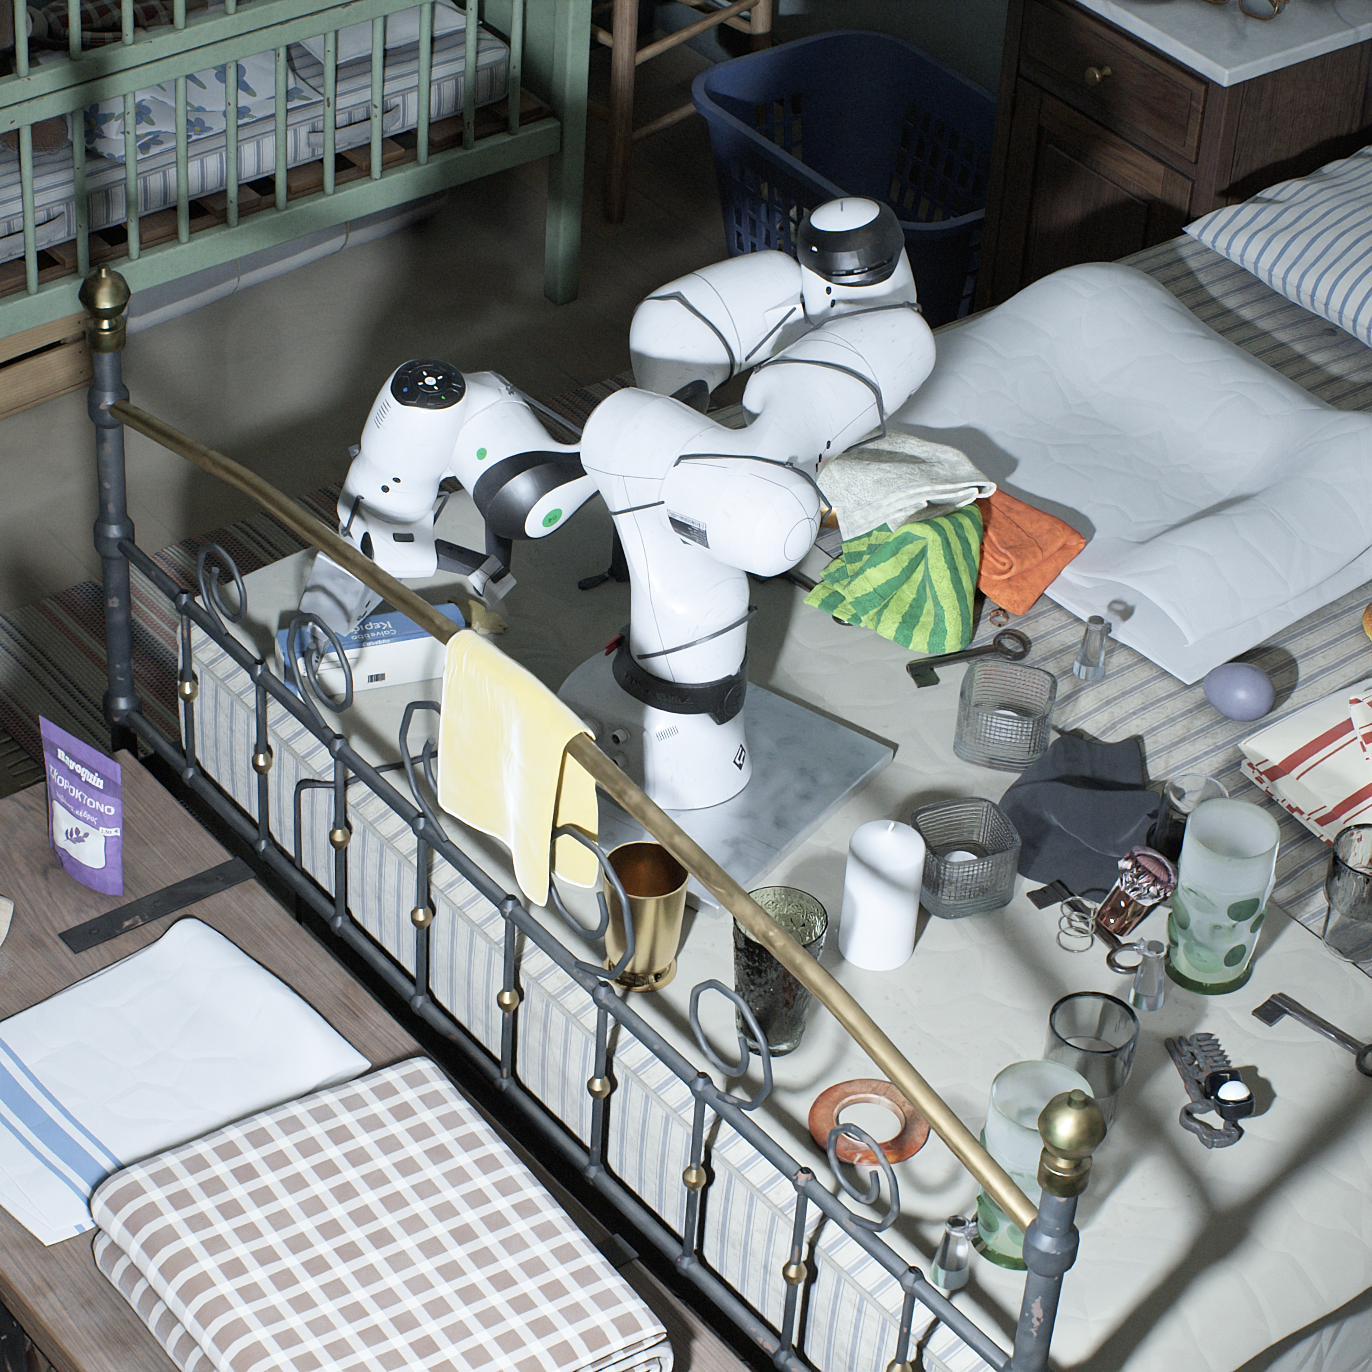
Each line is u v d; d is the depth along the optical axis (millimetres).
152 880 3411
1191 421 4051
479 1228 2919
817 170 5548
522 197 5567
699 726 3437
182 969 3304
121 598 3674
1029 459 4003
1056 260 4875
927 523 3723
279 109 4795
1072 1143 2608
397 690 3630
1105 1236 3080
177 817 3486
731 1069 3001
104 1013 3249
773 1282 3150
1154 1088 3230
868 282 3461
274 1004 3238
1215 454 4020
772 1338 3115
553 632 3721
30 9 4993
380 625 3612
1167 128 4590
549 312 5302
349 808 3503
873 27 5591
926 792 3548
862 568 3734
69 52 5025
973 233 5414
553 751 3020
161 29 4613
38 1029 3226
